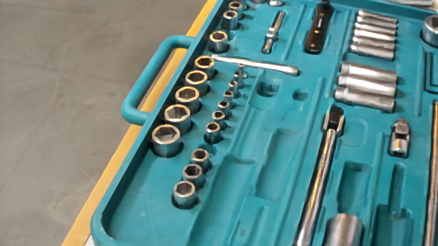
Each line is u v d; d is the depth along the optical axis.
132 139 0.632
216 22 0.730
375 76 0.647
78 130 1.961
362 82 0.633
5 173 1.822
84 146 1.905
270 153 0.574
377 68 0.650
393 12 0.744
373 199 0.524
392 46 0.687
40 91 2.115
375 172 0.547
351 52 0.690
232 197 0.544
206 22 0.709
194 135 0.592
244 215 0.518
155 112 0.593
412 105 0.619
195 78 0.644
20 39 2.367
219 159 0.567
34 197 1.750
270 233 0.503
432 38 0.694
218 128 0.578
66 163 1.852
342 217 0.497
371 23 0.730
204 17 0.800
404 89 0.638
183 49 0.747
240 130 0.593
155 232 0.506
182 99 0.607
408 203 0.521
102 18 2.455
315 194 0.531
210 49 0.697
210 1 0.831
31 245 1.619
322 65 0.670
